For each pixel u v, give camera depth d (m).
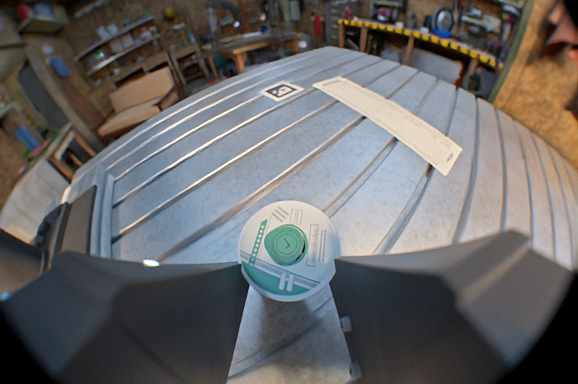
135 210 0.159
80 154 1.751
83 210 0.109
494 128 0.164
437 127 0.188
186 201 0.163
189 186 0.177
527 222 0.061
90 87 1.944
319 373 0.052
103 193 0.163
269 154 0.196
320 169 0.171
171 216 0.151
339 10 2.073
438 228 0.103
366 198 0.140
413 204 0.136
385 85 0.287
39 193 0.371
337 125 0.217
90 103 1.851
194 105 0.325
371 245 0.111
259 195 0.169
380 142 0.185
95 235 0.114
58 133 0.697
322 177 0.164
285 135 0.216
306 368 0.056
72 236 0.087
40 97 0.958
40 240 0.068
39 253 0.051
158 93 1.828
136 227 0.151
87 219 0.101
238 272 0.066
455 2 1.010
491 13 0.645
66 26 1.156
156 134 0.271
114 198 0.175
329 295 0.091
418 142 0.174
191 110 0.311
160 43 2.563
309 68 0.382
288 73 0.371
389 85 0.287
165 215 0.153
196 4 2.502
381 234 0.115
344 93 0.275
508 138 0.142
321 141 0.200
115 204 0.170
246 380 0.051
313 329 0.076
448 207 0.112
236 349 0.069
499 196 0.096
